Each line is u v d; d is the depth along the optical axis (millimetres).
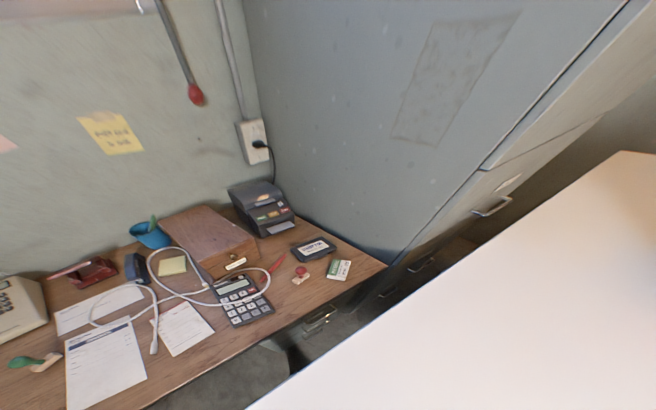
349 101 344
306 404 249
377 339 292
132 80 373
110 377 367
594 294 306
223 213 685
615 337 266
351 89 329
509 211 1165
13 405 352
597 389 233
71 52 318
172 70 389
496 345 273
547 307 300
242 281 458
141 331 423
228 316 414
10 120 339
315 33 311
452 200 335
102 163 445
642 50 215
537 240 385
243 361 1043
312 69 352
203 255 413
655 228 378
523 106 218
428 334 290
